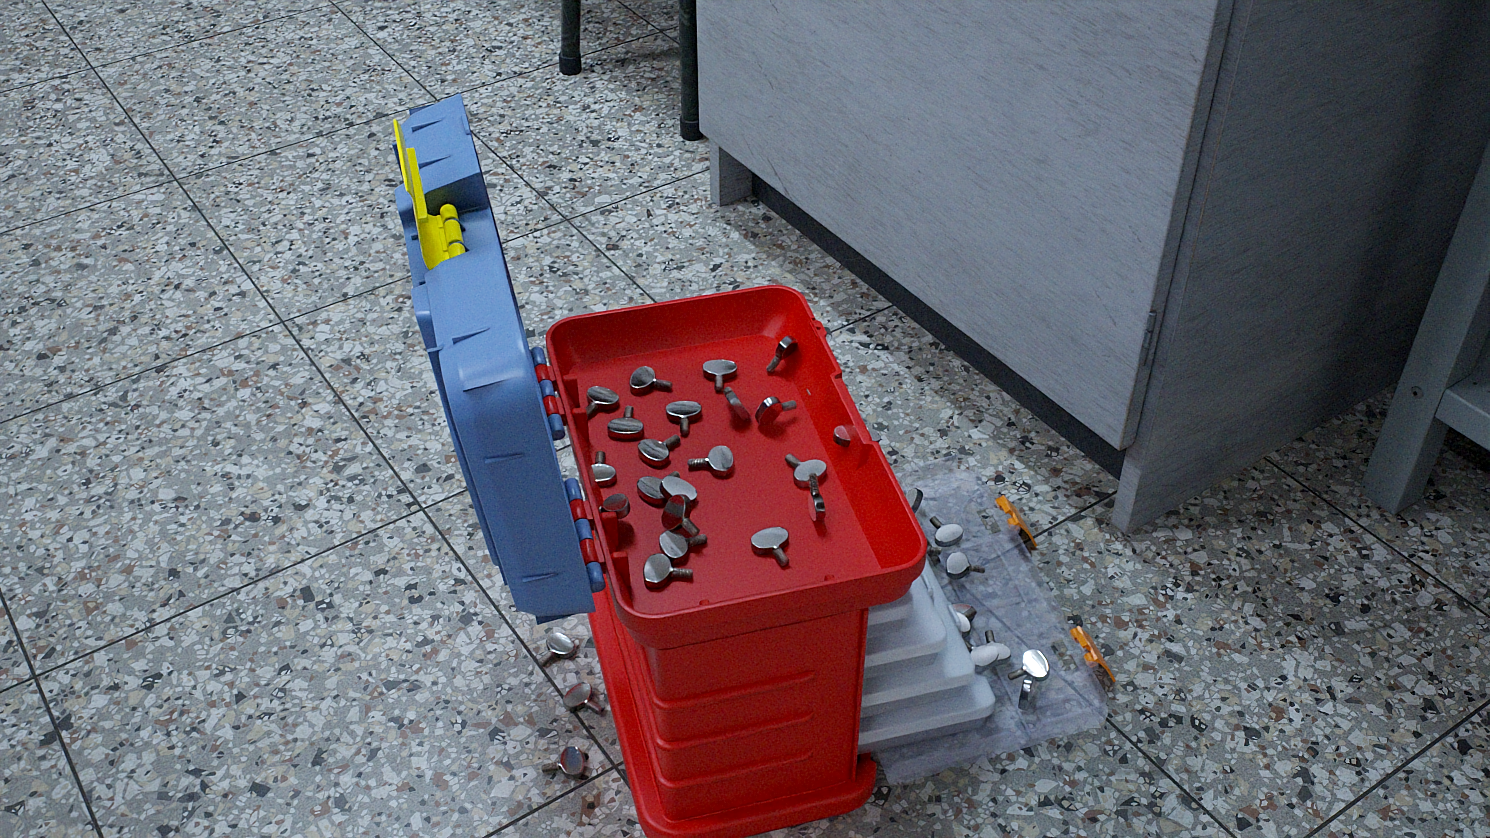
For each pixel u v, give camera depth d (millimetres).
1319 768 994
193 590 1116
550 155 1593
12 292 1404
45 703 1036
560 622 1092
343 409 1275
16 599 1109
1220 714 1028
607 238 1473
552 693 1042
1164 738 1013
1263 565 1135
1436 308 1069
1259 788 982
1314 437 1247
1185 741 1011
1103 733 1016
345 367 1319
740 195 1524
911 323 1367
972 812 968
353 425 1259
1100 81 972
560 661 1064
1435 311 1071
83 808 970
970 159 1116
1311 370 1189
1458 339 1064
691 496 905
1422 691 1043
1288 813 967
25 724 1022
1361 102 1005
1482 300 1040
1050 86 1013
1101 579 1124
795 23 1243
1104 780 987
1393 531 1163
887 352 1335
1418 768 994
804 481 916
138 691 1044
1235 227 999
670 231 1483
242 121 1649
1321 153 1011
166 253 1453
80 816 966
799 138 1305
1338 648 1073
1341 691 1043
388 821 963
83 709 1032
